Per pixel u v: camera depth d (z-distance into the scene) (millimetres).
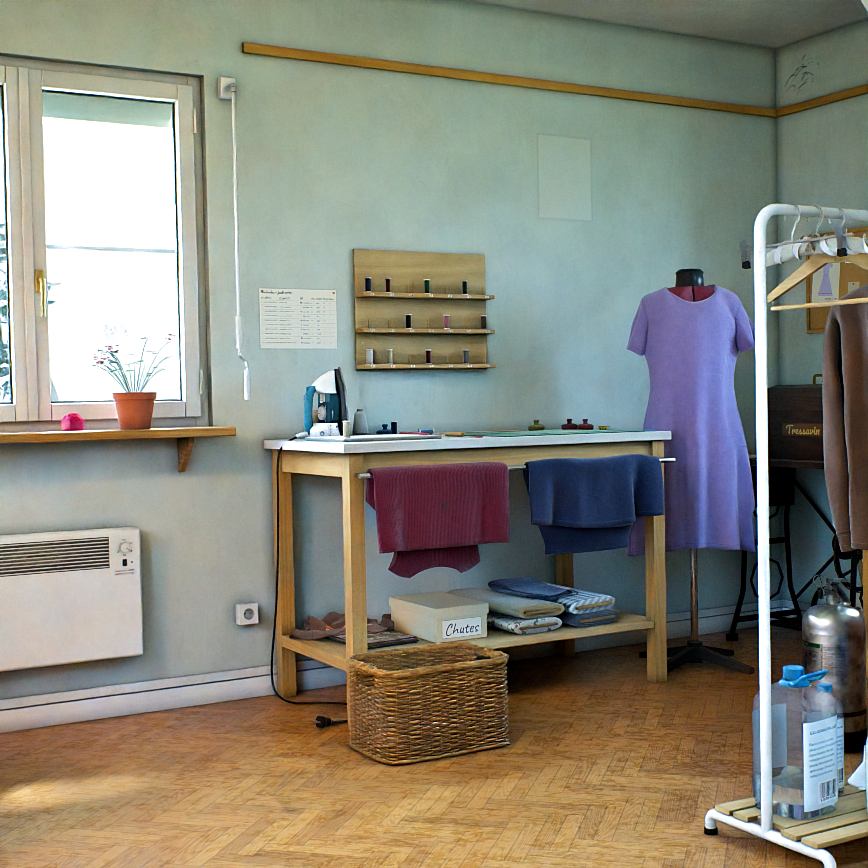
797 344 5720
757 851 2951
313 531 4696
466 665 3789
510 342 5104
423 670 3720
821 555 5638
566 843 3028
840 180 5479
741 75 5679
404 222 4861
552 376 5206
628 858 2923
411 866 2900
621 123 5358
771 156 5774
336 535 4742
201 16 4457
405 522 4064
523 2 5012
